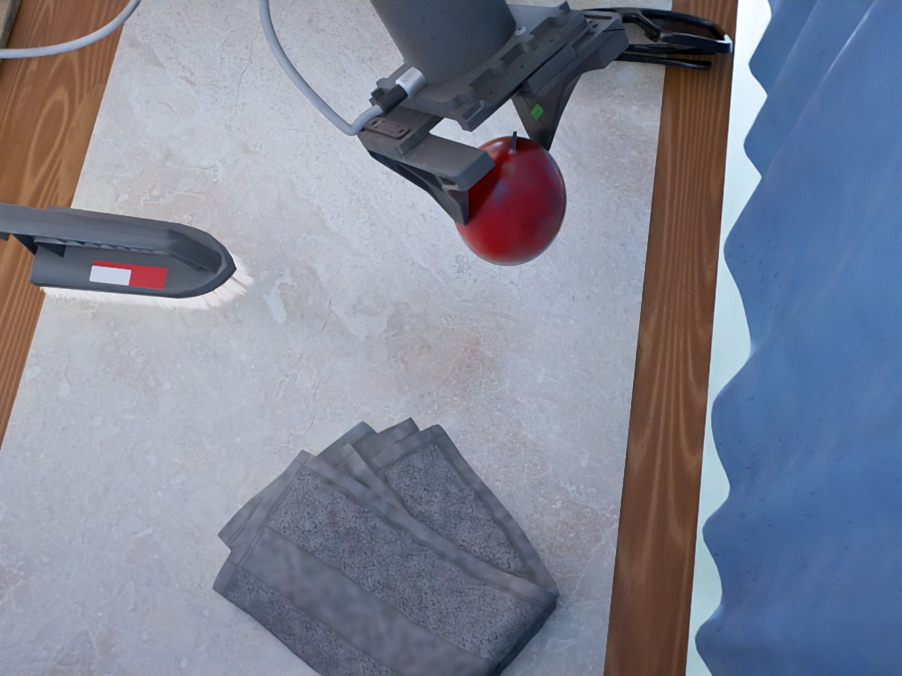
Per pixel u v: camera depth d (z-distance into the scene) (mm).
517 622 610
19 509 667
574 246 726
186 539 662
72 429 683
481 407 690
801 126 595
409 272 719
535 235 563
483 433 684
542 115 549
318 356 700
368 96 761
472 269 720
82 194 735
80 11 785
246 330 705
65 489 671
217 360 698
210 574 655
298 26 779
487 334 705
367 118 467
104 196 735
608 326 708
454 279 717
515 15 480
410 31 451
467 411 689
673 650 646
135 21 779
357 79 765
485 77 454
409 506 650
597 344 704
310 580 627
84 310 709
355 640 615
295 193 737
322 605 623
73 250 682
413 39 454
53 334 703
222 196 736
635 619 652
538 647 643
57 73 769
